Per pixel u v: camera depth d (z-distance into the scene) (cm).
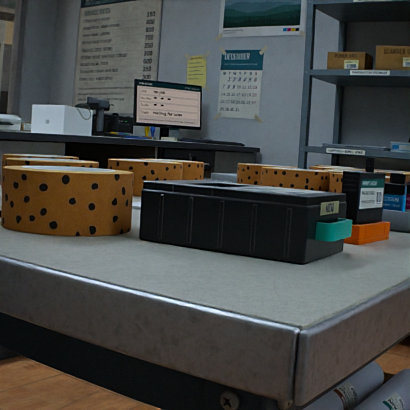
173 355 31.1
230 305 30.6
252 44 380.0
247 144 385.3
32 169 49.6
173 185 48.0
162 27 418.4
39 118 261.3
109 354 40.1
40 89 475.9
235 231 45.3
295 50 363.9
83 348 41.4
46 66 477.8
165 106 370.9
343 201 48.8
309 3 308.6
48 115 260.4
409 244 56.8
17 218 49.6
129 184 52.9
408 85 315.5
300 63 362.6
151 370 38.1
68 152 336.4
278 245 43.7
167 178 92.0
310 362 27.3
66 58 471.9
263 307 30.5
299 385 27.2
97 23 451.4
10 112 463.0
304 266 42.5
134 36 431.7
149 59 424.9
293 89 366.0
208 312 29.8
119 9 438.8
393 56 299.7
